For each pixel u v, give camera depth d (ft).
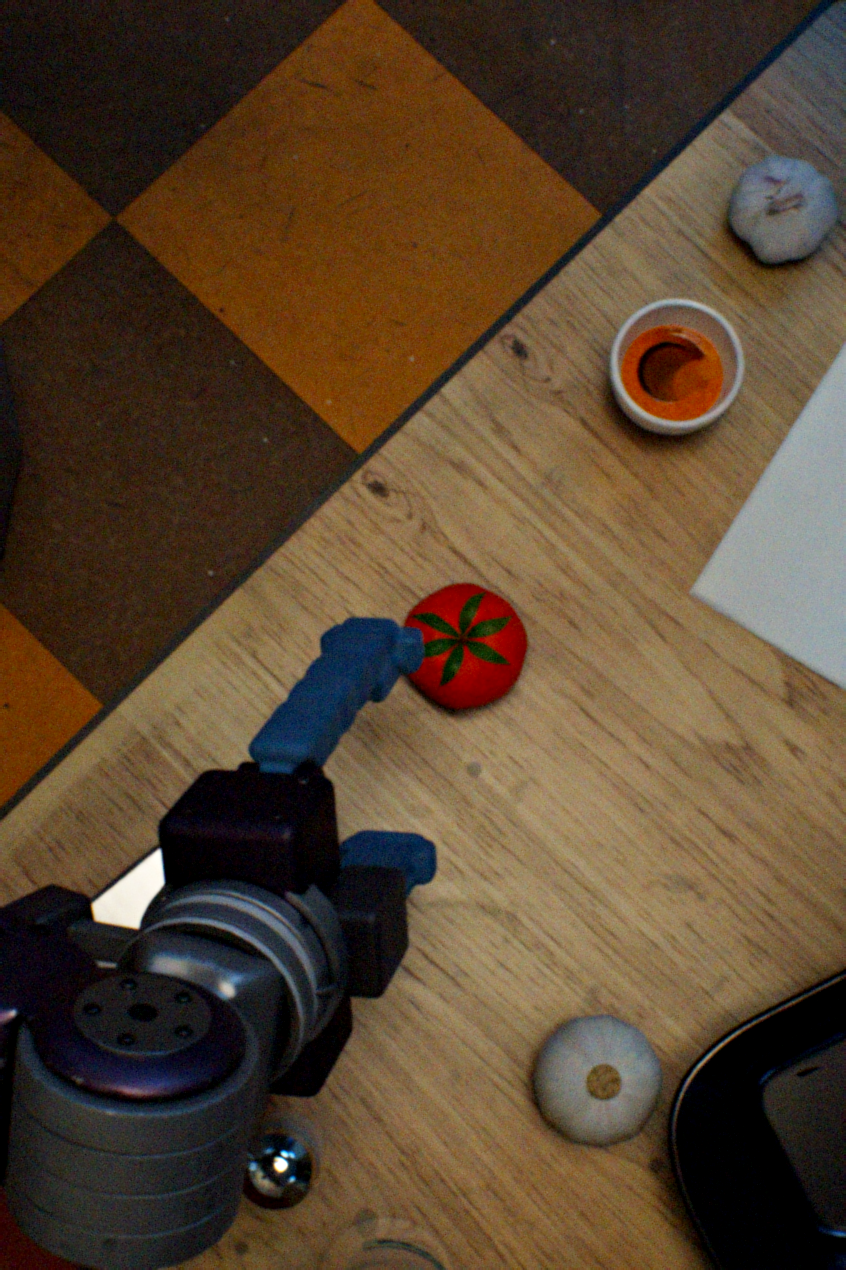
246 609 3.139
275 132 5.844
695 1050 3.052
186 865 2.107
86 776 3.094
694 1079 2.812
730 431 3.199
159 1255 1.817
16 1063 1.815
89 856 3.076
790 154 3.271
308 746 2.232
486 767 3.110
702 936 3.078
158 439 5.698
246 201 5.810
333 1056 2.219
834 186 3.265
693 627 3.150
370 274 5.785
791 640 3.148
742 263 3.242
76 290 5.759
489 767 3.110
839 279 3.241
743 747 3.123
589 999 3.060
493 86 5.880
